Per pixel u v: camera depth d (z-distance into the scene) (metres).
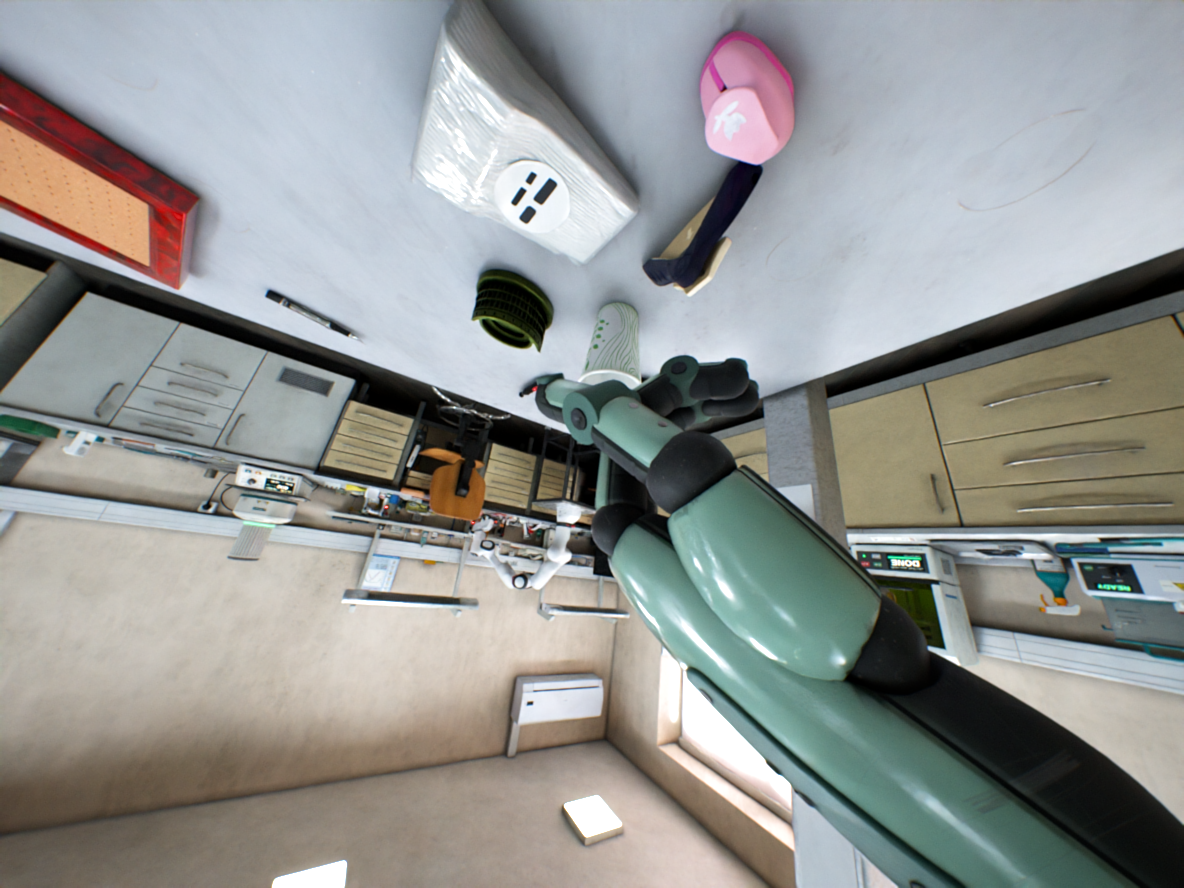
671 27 0.194
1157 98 0.195
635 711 2.984
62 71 0.255
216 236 0.387
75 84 0.262
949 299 0.336
